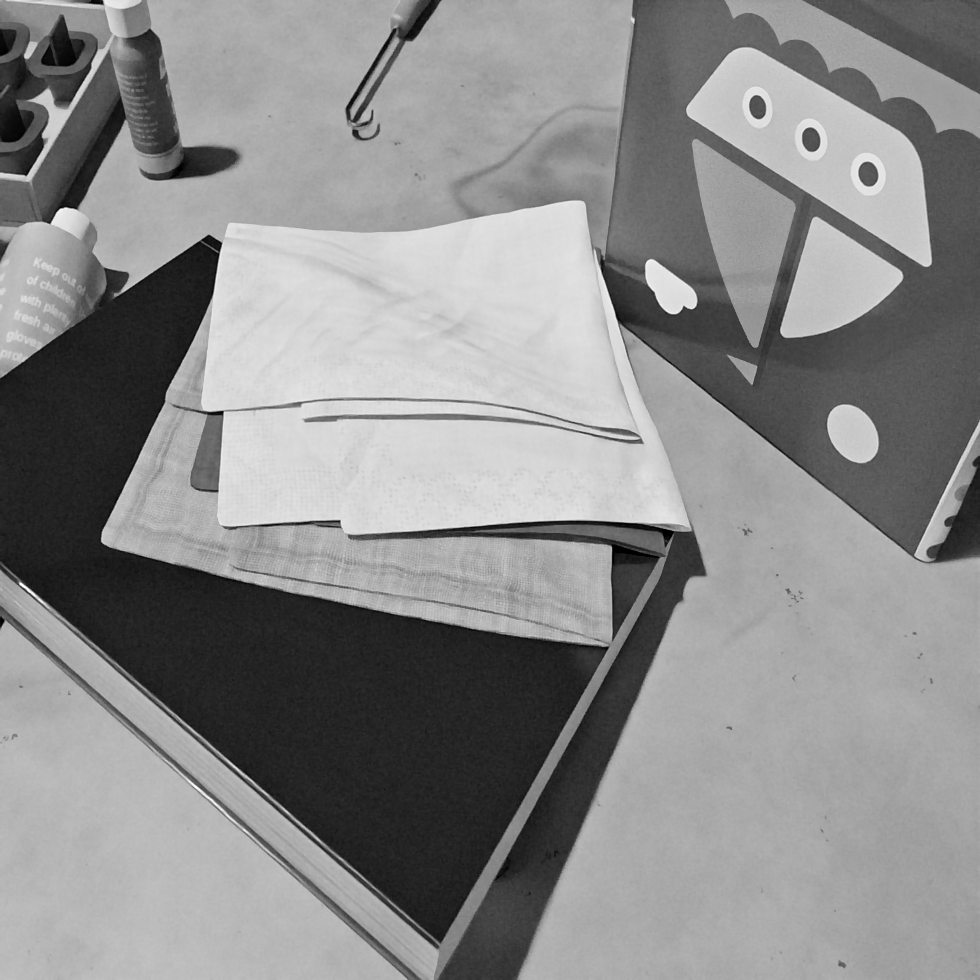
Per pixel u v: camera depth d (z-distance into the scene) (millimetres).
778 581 327
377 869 230
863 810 282
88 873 267
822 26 270
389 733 254
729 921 264
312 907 264
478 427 313
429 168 453
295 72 496
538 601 284
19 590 270
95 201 434
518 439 313
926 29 249
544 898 266
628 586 295
